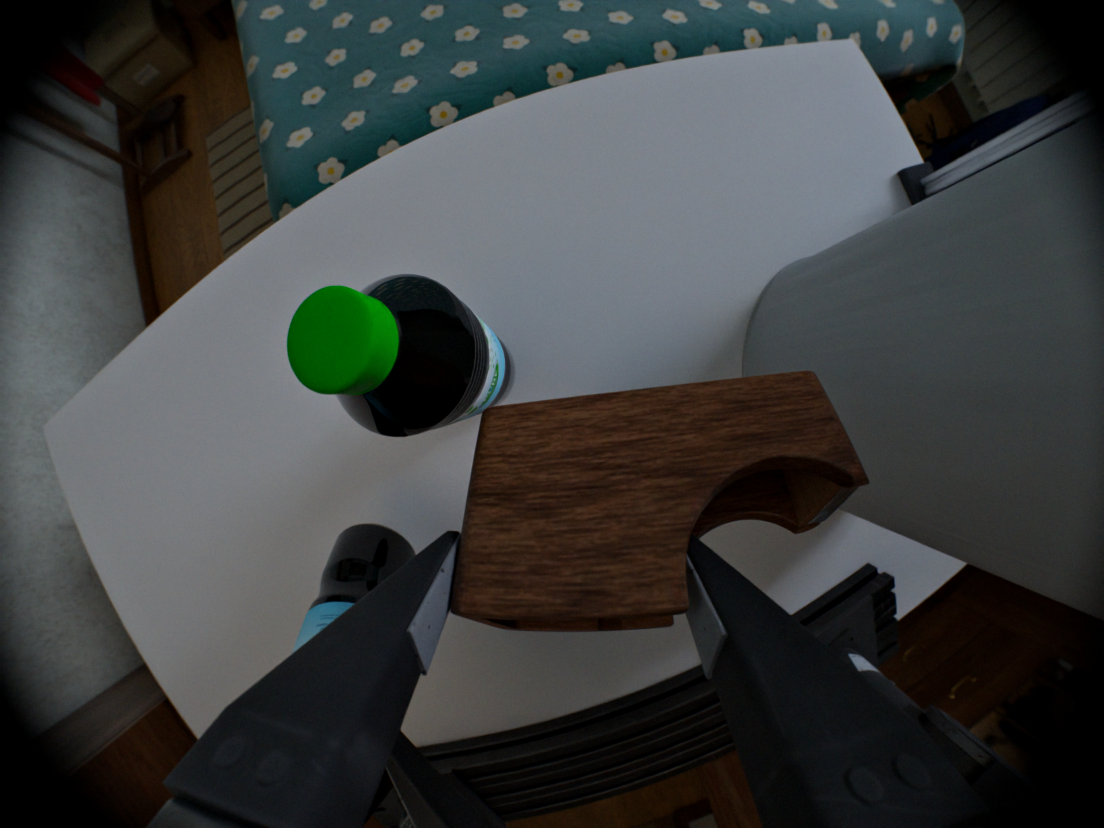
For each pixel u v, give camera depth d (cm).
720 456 9.2
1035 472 7.1
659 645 29.8
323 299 7.9
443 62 40.7
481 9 40.4
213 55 90.2
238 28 39.3
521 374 28.3
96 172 75.7
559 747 26.2
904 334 12.2
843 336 16.5
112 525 28.6
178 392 27.9
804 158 27.5
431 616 7.2
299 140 40.1
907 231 12.9
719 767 89.1
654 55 40.8
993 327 8.1
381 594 7.0
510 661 29.7
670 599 7.2
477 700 29.9
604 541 8.5
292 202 41.5
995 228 8.1
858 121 27.2
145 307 90.3
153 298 94.4
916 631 94.3
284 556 28.9
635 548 8.2
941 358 10.3
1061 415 6.2
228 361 27.8
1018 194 7.4
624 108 27.1
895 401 13.0
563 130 27.2
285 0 39.0
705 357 28.4
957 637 82.0
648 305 28.1
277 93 39.4
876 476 15.4
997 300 7.9
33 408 51.1
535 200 27.6
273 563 29.0
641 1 40.5
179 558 28.9
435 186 27.3
